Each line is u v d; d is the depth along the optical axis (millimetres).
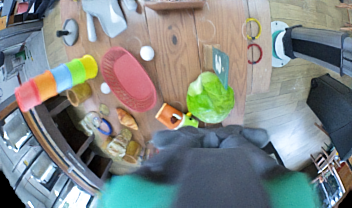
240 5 312
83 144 1396
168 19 349
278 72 1097
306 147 1583
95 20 359
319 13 733
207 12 332
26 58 1382
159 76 417
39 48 1238
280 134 1415
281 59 951
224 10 324
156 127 502
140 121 499
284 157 1667
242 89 409
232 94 328
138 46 385
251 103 1254
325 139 1530
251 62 648
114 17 351
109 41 386
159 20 352
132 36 375
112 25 361
